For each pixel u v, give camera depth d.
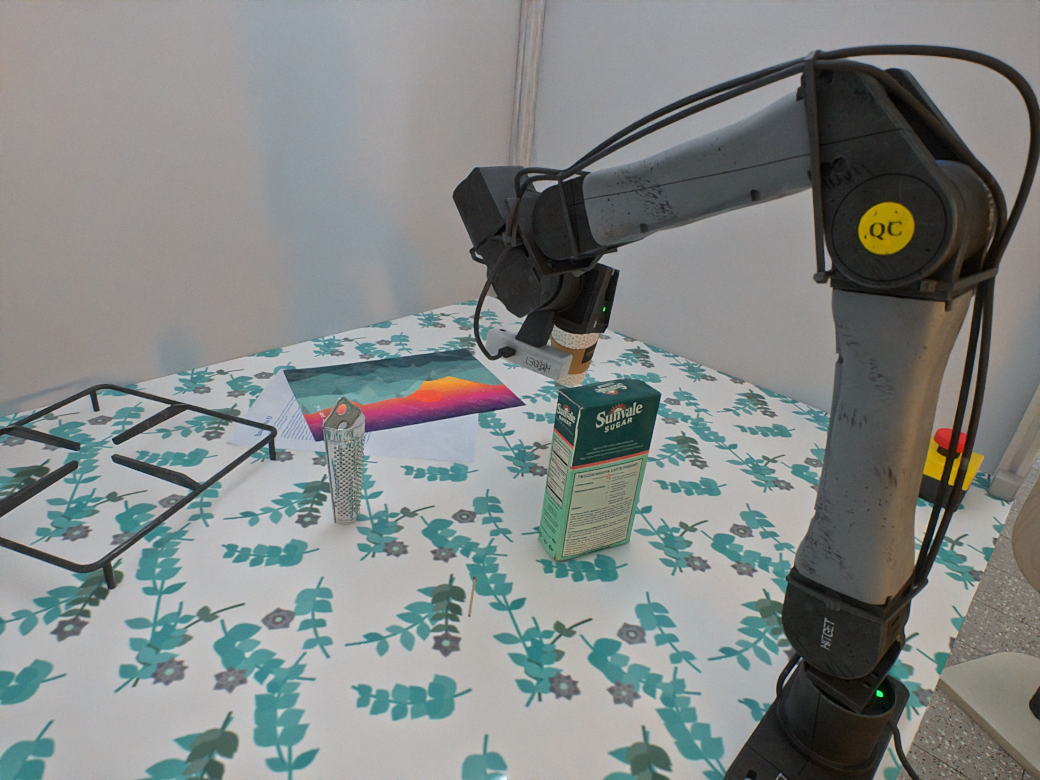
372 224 1.074
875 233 0.337
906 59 0.803
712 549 0.677
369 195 1.049
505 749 0.460
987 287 0.368
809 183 0.373
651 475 0.793
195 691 0.480
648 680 0.523
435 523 0.677
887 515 0.388
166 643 0.516
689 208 0.433
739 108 0.956
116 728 0.450
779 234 0.966
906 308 0.346
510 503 0.718
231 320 0.956
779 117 0.371
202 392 0.883
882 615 0.401
